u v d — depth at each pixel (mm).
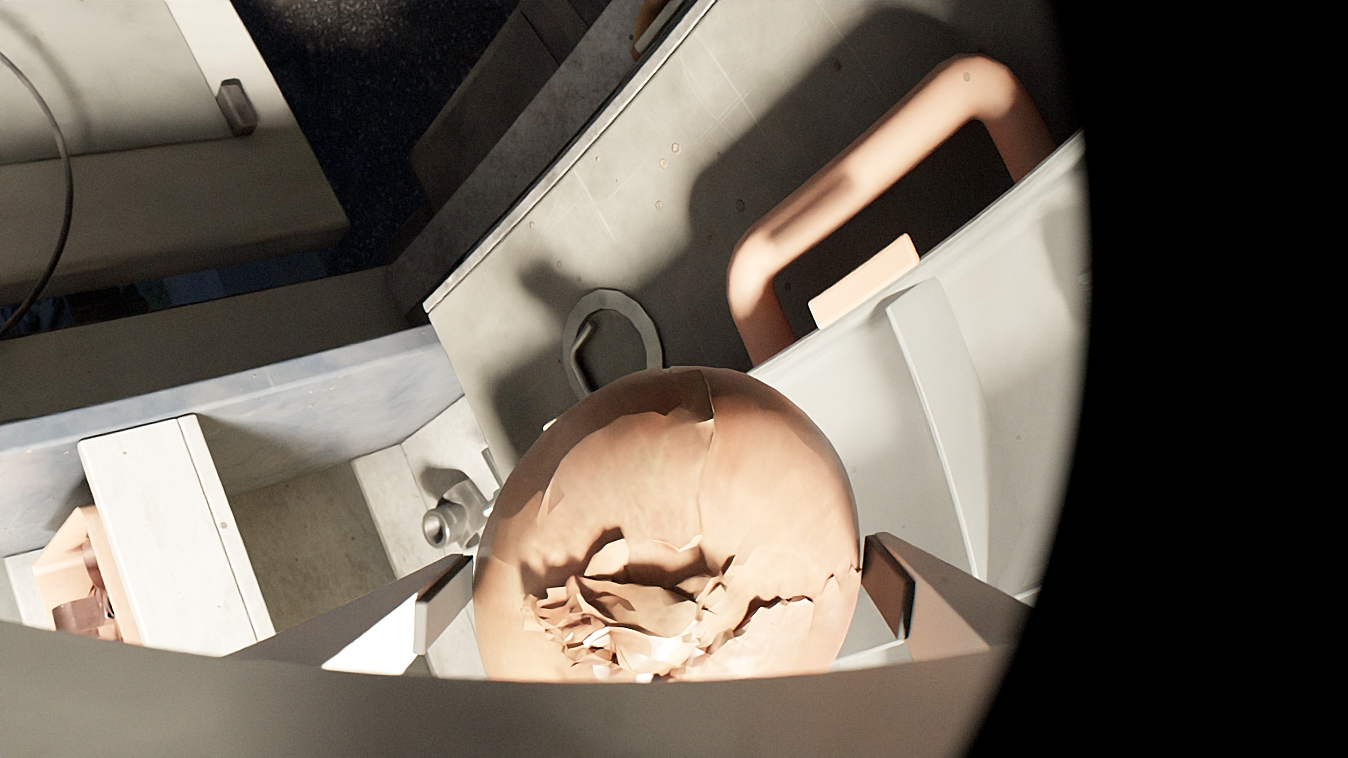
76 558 541
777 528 98
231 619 386
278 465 623
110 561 414
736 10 259
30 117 974
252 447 546
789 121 246
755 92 258
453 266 767
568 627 111
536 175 651
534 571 122
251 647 103
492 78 787
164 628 379
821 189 204
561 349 377
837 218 202
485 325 426
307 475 710
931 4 178
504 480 422
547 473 130
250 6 2003
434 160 888
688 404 118
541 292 386
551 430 140
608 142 334
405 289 832
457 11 1397
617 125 328
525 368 402
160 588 388
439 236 775
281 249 997
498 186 694
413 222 943
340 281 847
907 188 201
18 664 56
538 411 396
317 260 1930
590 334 355
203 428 470
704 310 297
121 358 760
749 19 254
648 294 324
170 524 405
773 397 114
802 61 235
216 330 792
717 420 112
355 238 1788
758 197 265
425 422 681
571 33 680
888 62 200
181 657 56
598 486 119
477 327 432
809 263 246
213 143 1012
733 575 98
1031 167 130
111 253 908
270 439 543
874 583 90
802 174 244
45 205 923
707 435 111
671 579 103
